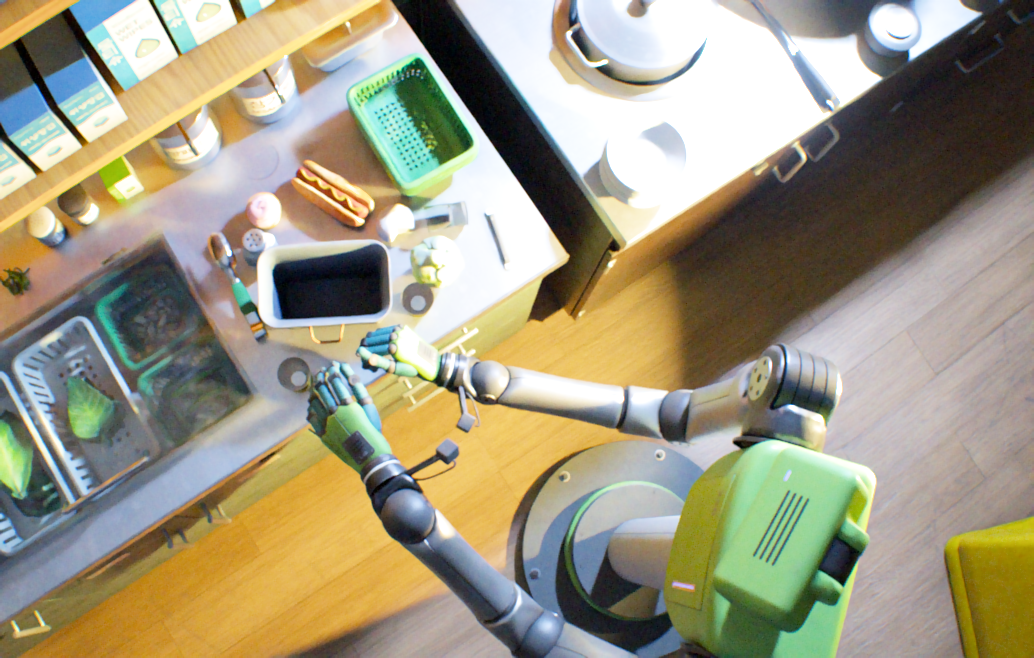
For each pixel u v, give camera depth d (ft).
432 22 6.915
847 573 3.399
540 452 8.431
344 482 8.306
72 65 4.045
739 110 6.090
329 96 5.979
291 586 8.127
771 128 6.079
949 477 8.557
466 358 5.465
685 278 8.773
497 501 8.338
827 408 4.309
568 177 6.208
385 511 4.499
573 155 5.981
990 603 7.717
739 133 6.061
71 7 3.937
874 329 8.772
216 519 6.493
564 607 8.052
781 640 3.969
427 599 8.161
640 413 5.463
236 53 4.522
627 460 8.299
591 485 8.246
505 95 6.391
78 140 4.410
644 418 5.466
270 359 5.667
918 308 8.830
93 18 3.932
